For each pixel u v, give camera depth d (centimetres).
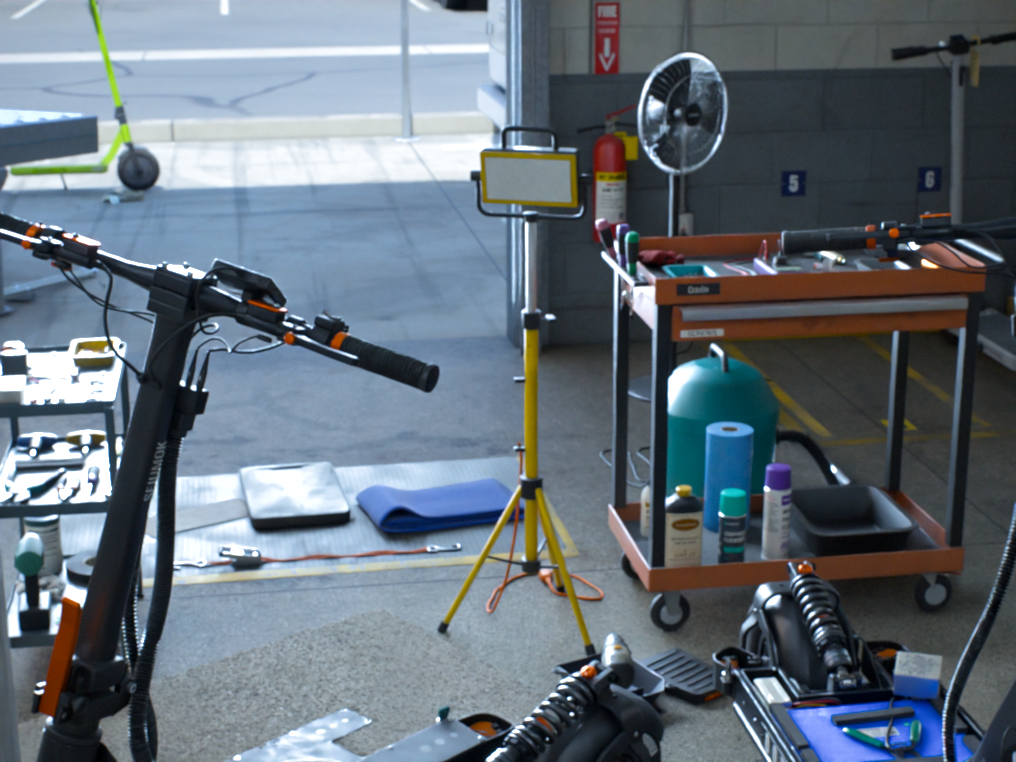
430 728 302.7
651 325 399.7
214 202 966.5
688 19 636.4
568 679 300.4
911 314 393.8
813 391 605.5
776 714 311.4
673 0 636.3
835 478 481.7
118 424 571.8
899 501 452.8
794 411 582.7
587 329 666.6
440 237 868.8
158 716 367.6
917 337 676.3
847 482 503.5
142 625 417.1
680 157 580.0
